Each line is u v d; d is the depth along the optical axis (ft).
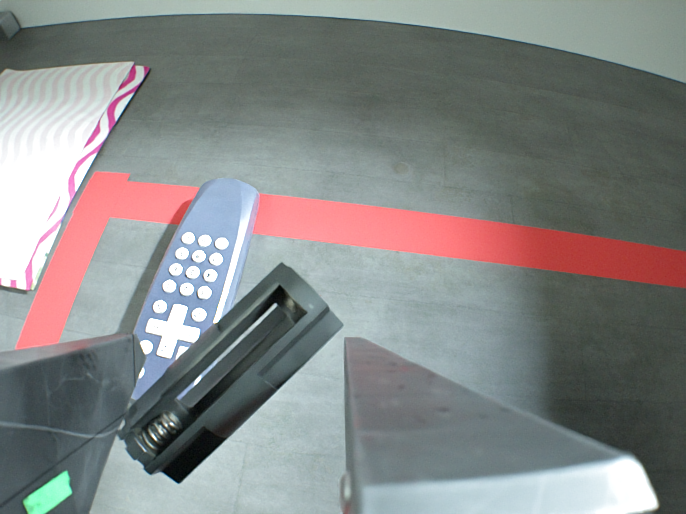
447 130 1.098
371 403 0.181
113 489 0.652
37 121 1.084
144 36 1.326
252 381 0.347
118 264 0.877
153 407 0.342
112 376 0.338
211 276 0.787
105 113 1.098
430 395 0.192
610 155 1.085
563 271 0.895
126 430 0.330
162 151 1.043
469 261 0.902
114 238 0.910
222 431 0.347
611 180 1.037
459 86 1.196
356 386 0.211
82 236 0.910
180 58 1.249
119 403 0.346
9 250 0.863
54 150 1.022
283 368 0.374
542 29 1.286
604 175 1.045
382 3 1.303
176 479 0.349
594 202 0.997
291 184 0.994
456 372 0.783
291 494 0.669
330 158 1.037
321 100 1.144
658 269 0.904
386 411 0.169
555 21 1.249
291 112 1.118
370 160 1.036
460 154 1.056
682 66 1.262
